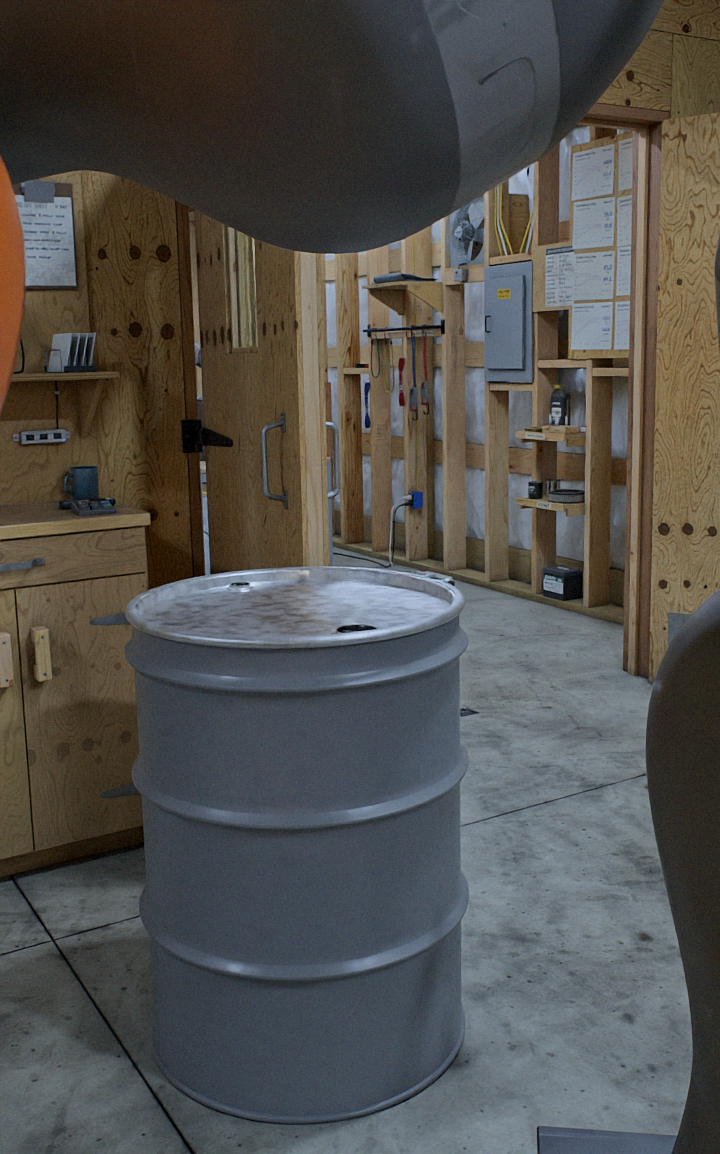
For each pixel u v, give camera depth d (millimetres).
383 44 275
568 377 6042
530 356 5791
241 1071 1973
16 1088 2079
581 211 5366
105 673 2929
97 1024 2274
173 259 3303
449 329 6453
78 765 2926
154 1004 2160
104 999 2362
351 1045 1959
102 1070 2126
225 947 1942
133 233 3232
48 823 2906
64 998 2369
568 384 6053
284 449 2642
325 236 329
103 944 2584
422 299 6357
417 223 328
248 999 1943
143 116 317
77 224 3137
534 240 5698
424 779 1967
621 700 4282
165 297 3306
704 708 539
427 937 2008
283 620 2053
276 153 299
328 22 271
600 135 5274
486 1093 2036
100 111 330
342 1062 1960
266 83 283
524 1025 2238
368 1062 1976
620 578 5836
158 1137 1940
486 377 6125
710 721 535
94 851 3054
